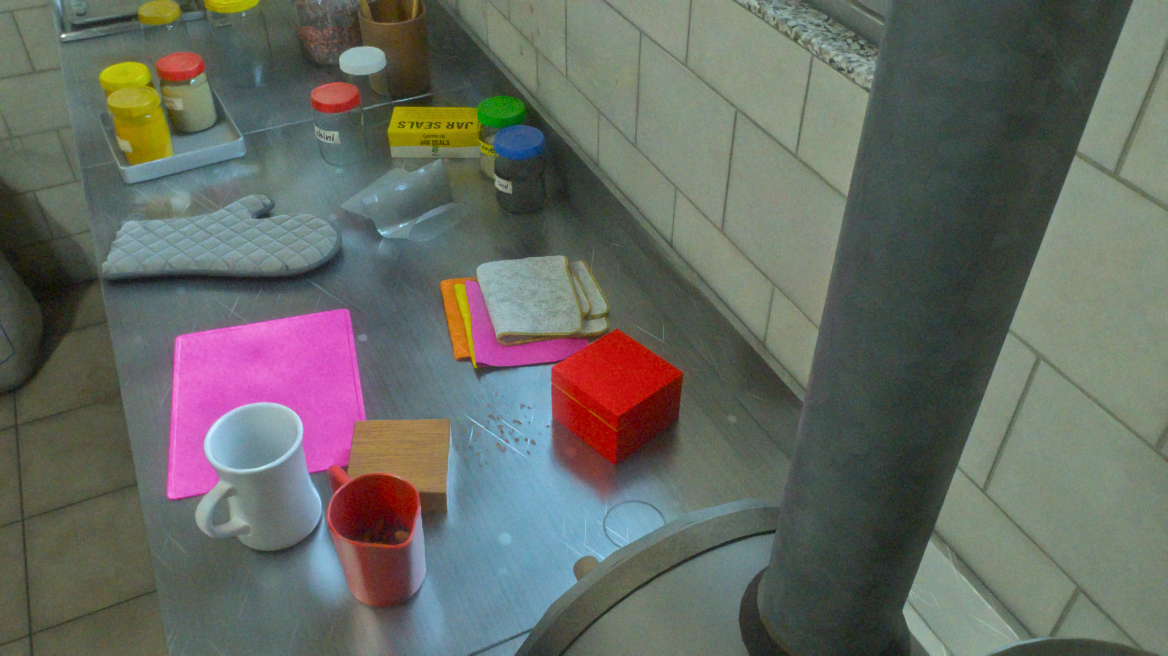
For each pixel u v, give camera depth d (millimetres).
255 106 1637
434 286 1278
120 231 1321
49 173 2482
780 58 892
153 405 1113
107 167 1491
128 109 1409
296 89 1682
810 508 444
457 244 1348
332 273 1298
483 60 1606
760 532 588
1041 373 712
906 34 307
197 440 1070
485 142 1471
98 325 2558
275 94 1669
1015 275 344
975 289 342
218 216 1347
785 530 475
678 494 1021
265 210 1380
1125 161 601
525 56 1470
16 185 2464
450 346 1191
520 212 1399
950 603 865
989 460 788
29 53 2299
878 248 349
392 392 1131
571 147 1370
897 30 312
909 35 305
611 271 1305
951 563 850
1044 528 753
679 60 1061
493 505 1008
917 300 349
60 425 2290
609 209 1307
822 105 856
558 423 1096
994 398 763
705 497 1018
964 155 310
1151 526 661
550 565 953
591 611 567
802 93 877
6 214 2495
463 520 994
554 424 1094
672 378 1048
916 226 333
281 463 895
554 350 1179
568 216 1400
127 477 2173
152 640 1871
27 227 2538
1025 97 295
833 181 872
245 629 899
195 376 1145
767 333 1050
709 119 1036
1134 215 606
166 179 1467
